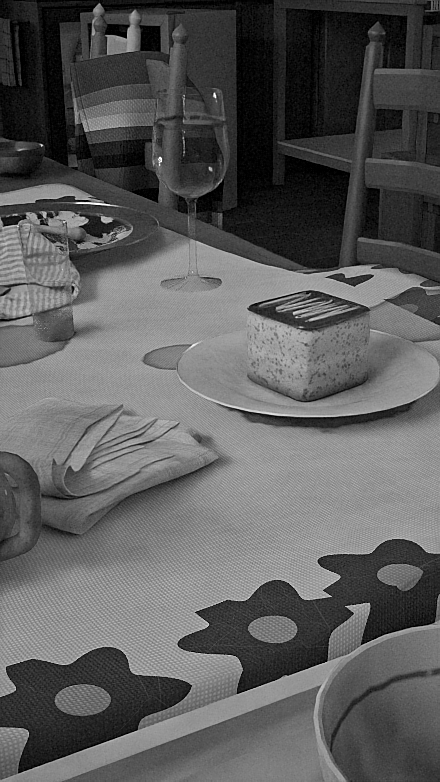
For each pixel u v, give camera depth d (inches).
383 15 217.36
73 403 30.97
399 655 16.24
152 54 76.76
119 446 28.06
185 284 43.24
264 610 20.73
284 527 24.57
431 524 23.59
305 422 30.45
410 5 165.37
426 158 119.62
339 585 21.06
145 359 35.39
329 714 15.04
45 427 28.28
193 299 41.39
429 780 16.22
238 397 30.44
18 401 32.18
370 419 30.57
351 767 15.62
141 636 20.19
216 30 178.37
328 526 24.33
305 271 44.51
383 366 33.23
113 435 28.59
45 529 24.93
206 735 17.16
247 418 30.78
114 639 20.13
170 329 38.19
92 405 30.92
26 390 32.99
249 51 209.46
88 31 179.36
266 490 26.57
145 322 38.96
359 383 32.07
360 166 71.28
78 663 19.23
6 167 63.44
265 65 212.12
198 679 18.44
